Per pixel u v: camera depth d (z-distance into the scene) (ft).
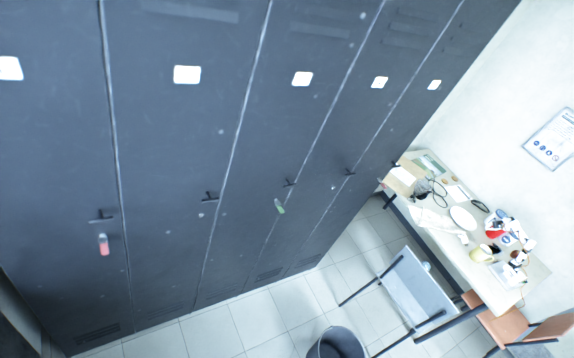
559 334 5.169
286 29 2.195
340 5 2.249
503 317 6.498
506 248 6.575
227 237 4.142
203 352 5.586
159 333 5.562
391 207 10.003
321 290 7.231
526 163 6.667
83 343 4.523
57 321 3.746
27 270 2.824
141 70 1.936
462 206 7.111
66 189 2.350
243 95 2.466
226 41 2.055
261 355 5.867
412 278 5.437
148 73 1.972
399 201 9.697
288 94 2.686
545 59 6.135
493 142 7.156
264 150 3.116
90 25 1.632
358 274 7.882
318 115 3.093
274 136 3.024
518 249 6.691
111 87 1.929
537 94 6.325
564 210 6.239
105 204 2.657
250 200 3.707
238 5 1.912
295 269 6.668
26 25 1.511
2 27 1.475
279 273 6.363
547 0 5.979
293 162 3.521
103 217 2.765
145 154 2.453
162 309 4.934
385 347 6.781
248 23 2.031
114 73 1.873
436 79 3.594
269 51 2.269
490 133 7.181
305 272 7.422
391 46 2.825
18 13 1.464
